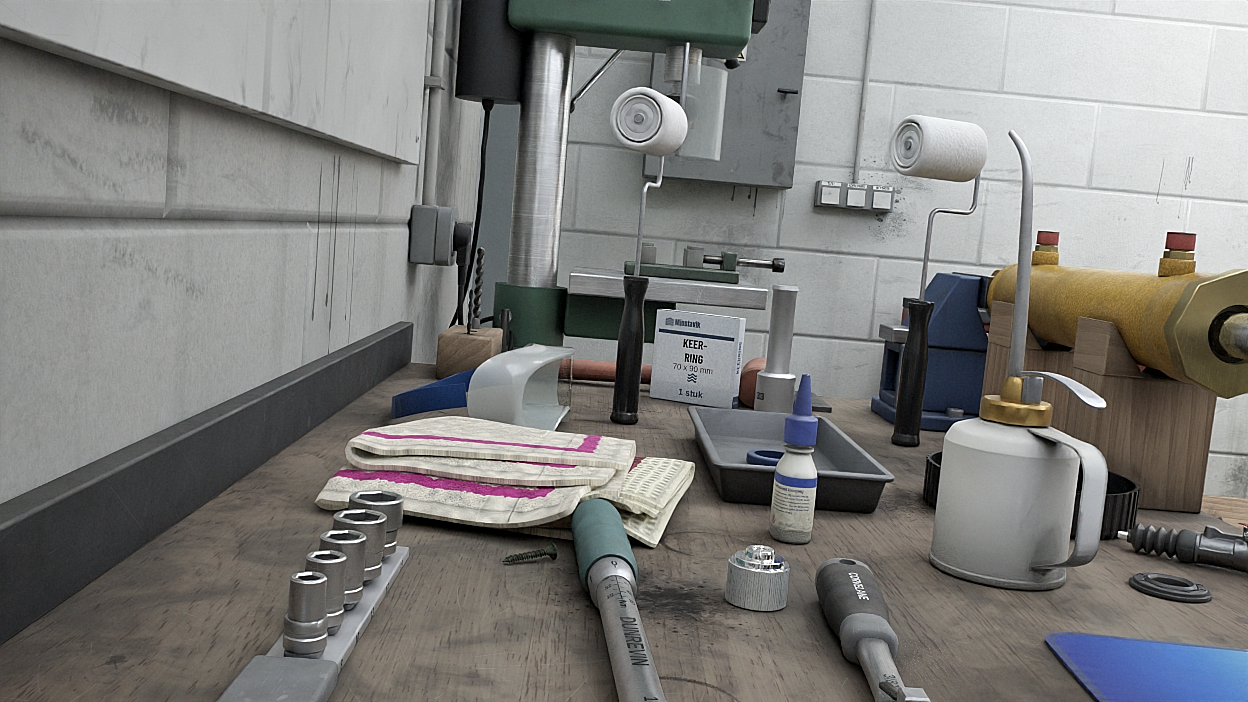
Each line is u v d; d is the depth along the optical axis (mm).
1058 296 1016
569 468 702
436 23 1436
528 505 667
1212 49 3291
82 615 492
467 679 459
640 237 1079
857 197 3261
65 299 525
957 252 3336
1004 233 3333
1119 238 3343
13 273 477
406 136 1247
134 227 601
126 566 560
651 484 727
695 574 628
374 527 538
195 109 668
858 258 3332
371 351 1151
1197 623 617
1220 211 3341
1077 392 624
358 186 1122
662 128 1028
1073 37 3276
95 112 540
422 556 618
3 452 481
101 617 491
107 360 576
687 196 3300
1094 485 616
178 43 582
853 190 3259
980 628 578
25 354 492
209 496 689
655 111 1031
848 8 3253
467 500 677
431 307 1679
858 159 3278
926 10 3258
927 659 527
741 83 3130
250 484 740
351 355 1058
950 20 3263
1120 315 890
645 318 1690
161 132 621
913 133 1061
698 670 489
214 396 744
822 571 584
